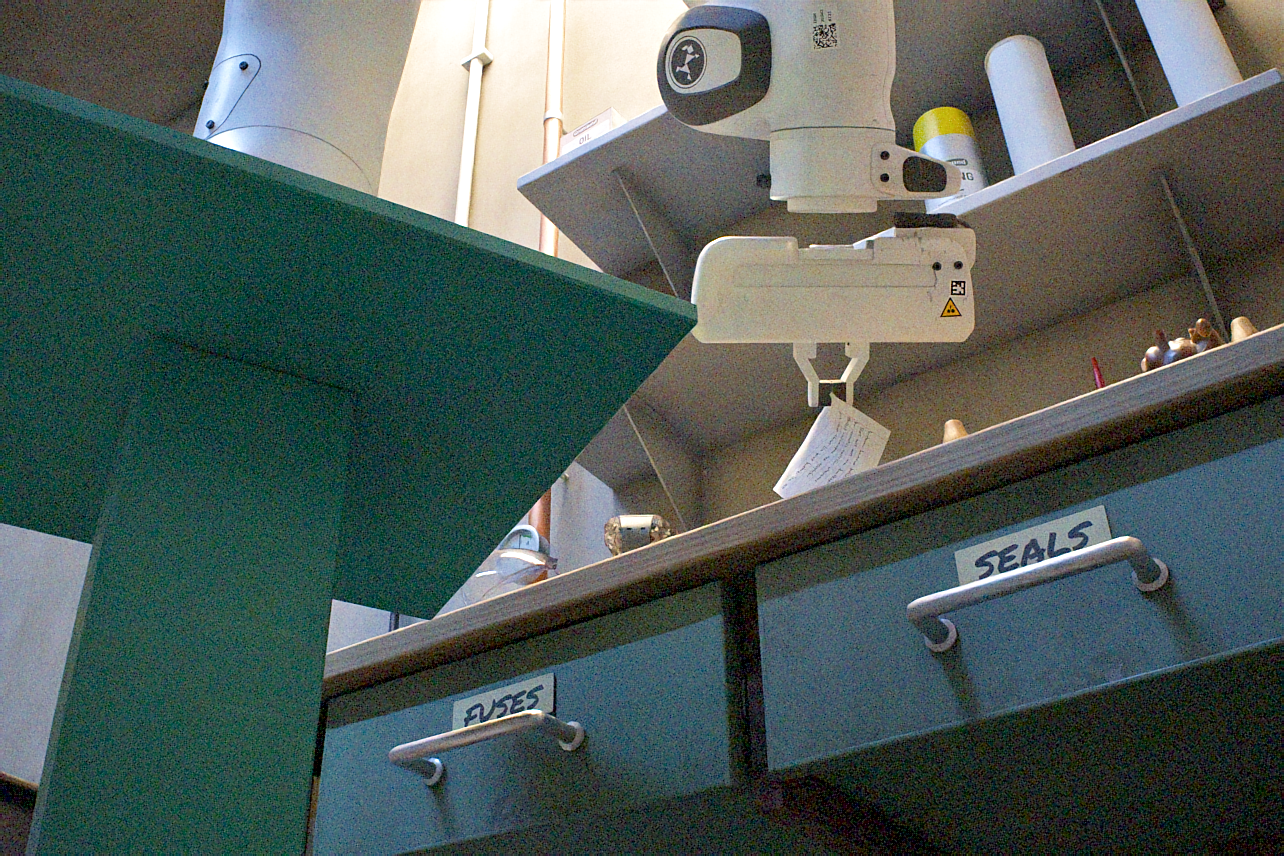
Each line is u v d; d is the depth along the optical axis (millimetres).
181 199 506
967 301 897
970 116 1441
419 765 795
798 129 865
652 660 756
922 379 1311
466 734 754
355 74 722
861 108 858
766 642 717
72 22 2593
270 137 668
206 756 491
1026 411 1223
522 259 545
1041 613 632
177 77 2731
